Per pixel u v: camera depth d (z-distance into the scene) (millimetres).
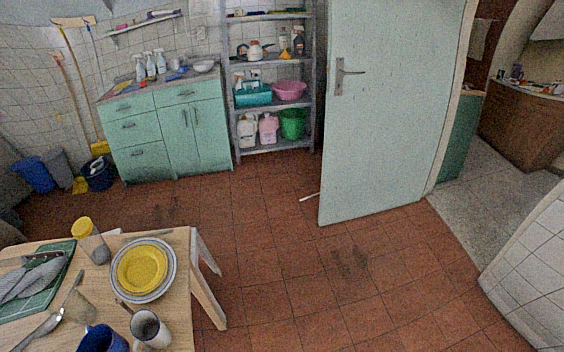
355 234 1700
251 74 2141
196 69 1743
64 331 462
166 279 613
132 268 637
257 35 2072
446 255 1483
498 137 2457
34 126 1880
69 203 1919
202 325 1186
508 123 2260
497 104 2371
